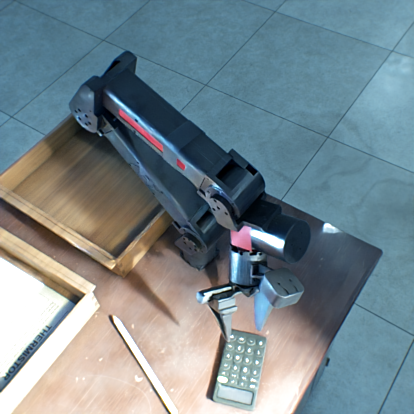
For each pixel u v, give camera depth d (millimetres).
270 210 716
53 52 2513
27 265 978
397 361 1586
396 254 1790
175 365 859
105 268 971
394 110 2170
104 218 1028
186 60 2430
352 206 1912
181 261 969
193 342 879
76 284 893
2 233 963
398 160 2020
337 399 1533
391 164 2011
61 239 1013
